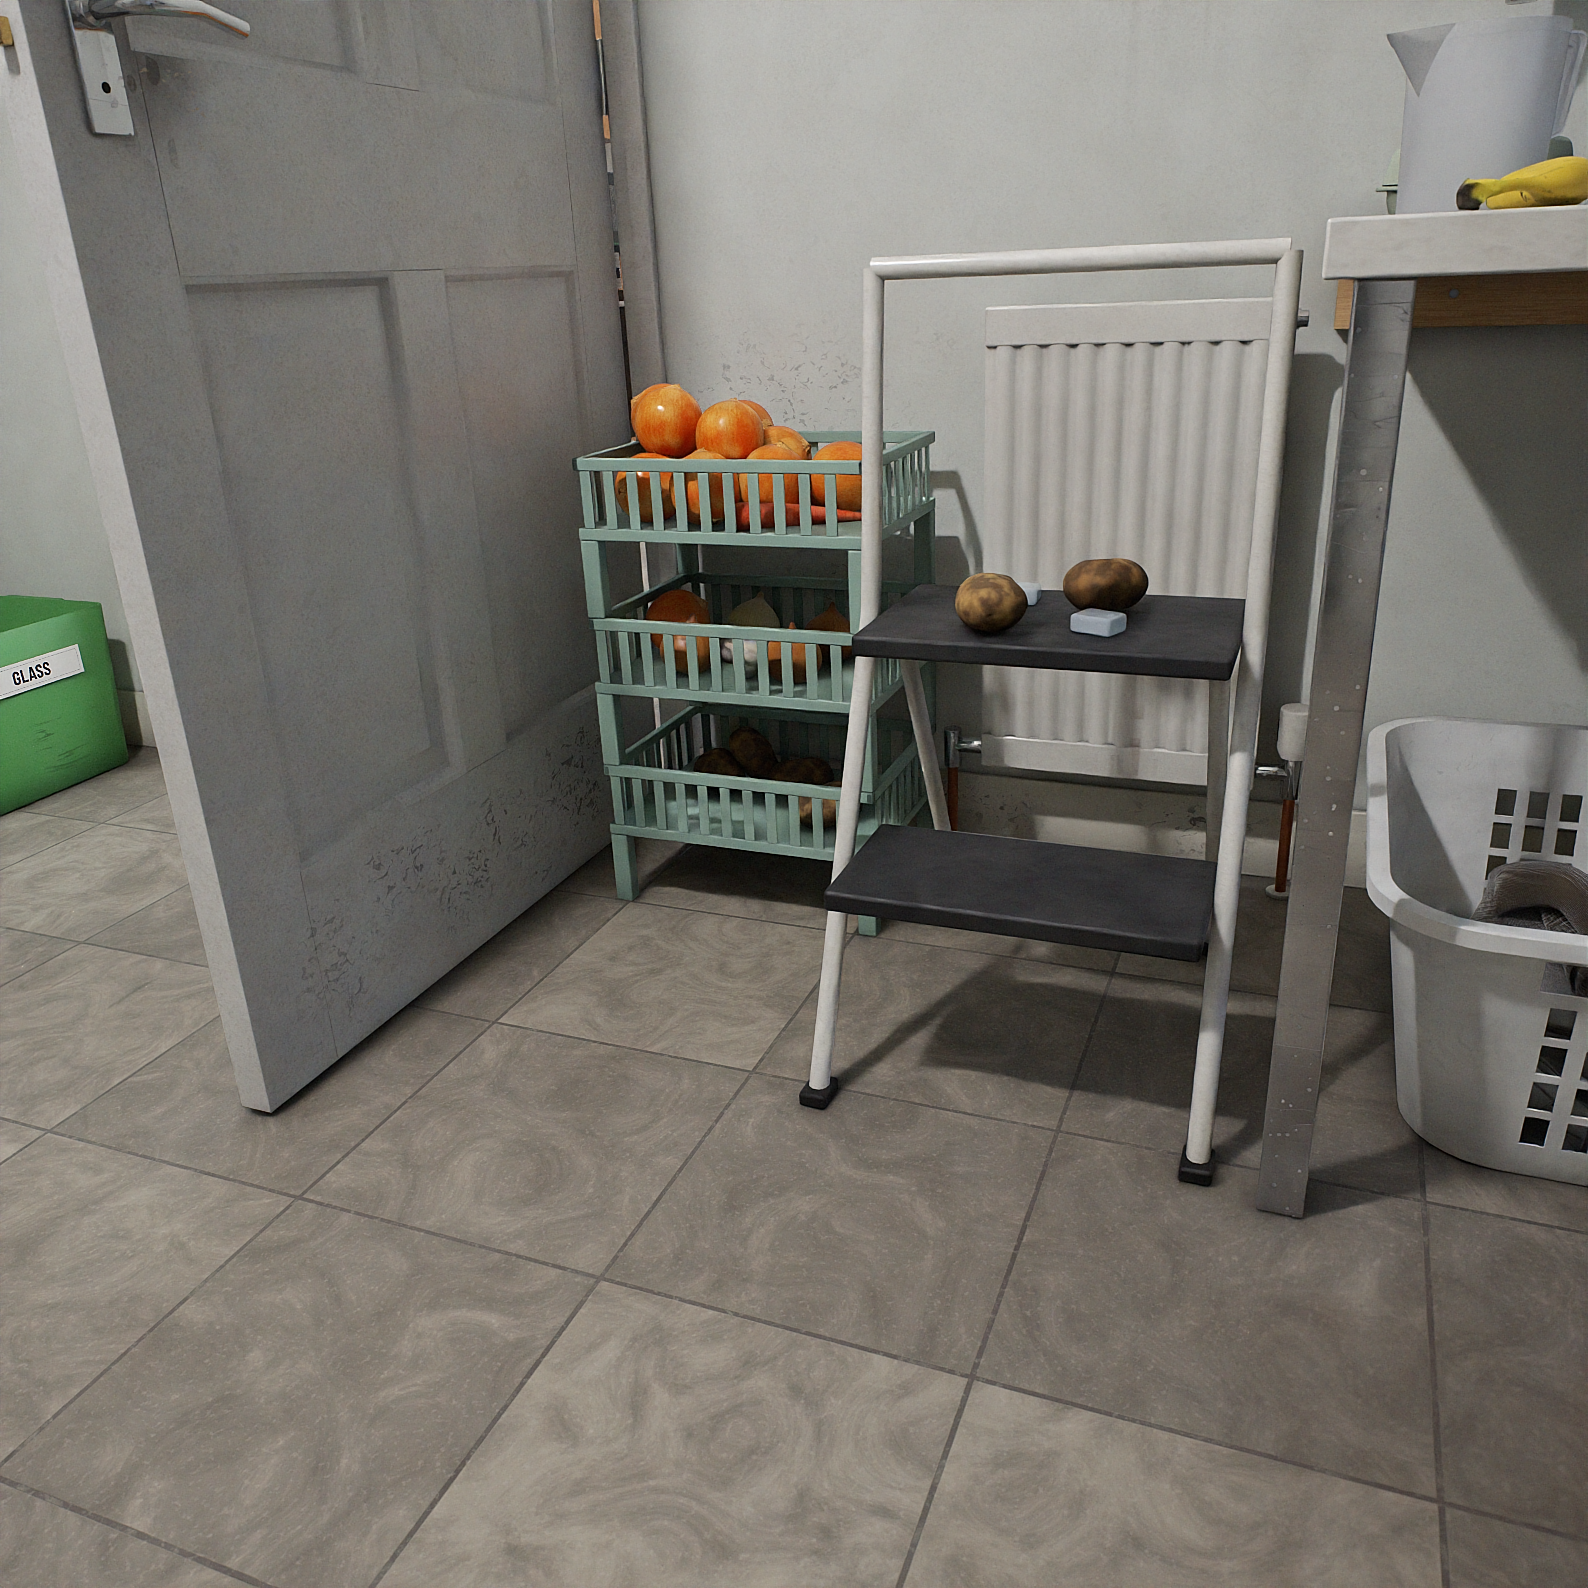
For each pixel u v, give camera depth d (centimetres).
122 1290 115.3
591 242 177.8
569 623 183.1
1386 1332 104.6
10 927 183.2
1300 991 109.4
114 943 177.3
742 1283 112.8
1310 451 160.2
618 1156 129.8
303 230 129.5
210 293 121.2
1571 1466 92.6
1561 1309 106.1
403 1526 92.1
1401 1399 98.5
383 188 139.4
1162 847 184.7
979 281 167.4
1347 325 149.9
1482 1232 114.7
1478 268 84.2
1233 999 151.9
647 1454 96.9
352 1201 125.1
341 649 141.1
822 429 182.1
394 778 152.0
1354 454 93.4
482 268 156.5
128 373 112.6
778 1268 114.3
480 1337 108.3
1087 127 156.5
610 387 186.1
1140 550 165.0
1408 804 158.4
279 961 136.6
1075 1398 99.9
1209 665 116.4
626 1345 106.8
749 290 178.8
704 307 182.1
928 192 165.8
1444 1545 87.4
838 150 168.0
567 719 184.4
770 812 168.7
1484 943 109.4
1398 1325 105.3
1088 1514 90.7
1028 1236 116.7
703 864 192.7
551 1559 89.3
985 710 180.7
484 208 155.6
